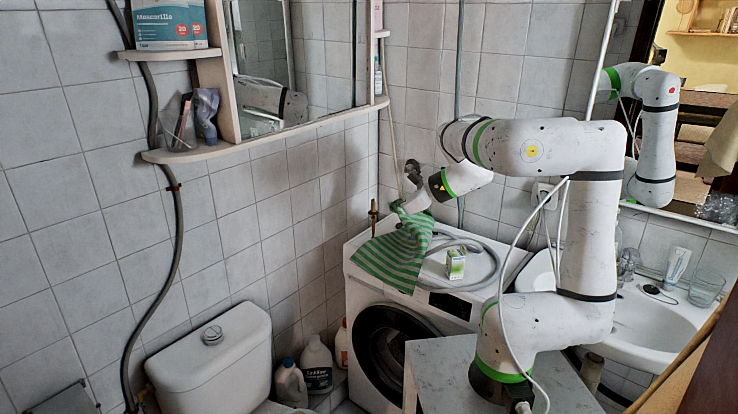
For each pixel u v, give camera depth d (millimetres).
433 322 1483
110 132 1052
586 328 965
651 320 1272
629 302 1310
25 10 871
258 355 1399
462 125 1196
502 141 873
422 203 1381
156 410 1390
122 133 1074
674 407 457
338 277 1964
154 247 1225
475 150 994
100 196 1075
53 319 1073
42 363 1083
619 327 1316
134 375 1292
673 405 456
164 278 1277
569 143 865
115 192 1100
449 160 1334
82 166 1026
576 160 878
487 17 1420
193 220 1297
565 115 1368
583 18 1247
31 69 903
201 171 1272
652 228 1320
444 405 1025
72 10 929
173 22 1000
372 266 1500
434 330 1471
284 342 1794
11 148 914
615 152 891
